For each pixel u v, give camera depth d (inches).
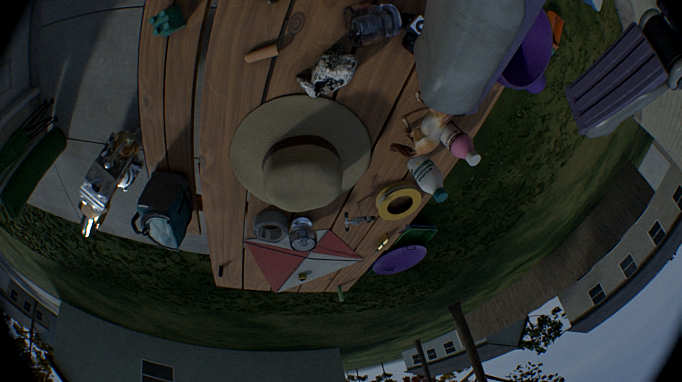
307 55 16.15
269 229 29.12
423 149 18.81
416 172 24.20
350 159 23.50
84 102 28.86
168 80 23.09
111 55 26.10
